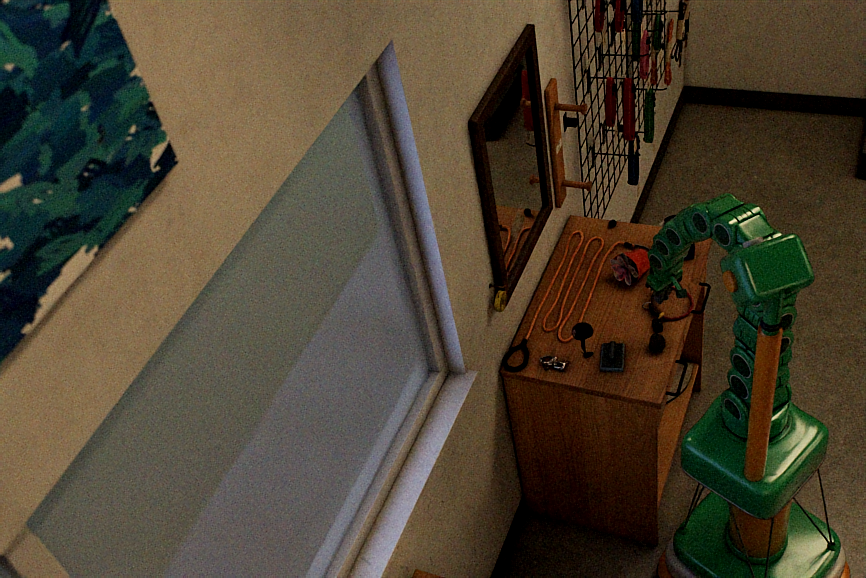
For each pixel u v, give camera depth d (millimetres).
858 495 3300
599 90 3476
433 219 2286
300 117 1678
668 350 2863
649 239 3212
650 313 2979
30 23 1070
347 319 4353
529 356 2944
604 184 3776
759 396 2245
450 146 2308
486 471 2989
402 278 2400
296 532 3599
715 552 2971
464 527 2881
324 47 1713
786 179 4490
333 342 4266
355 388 4052
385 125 2089
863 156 4295
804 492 3344
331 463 3797
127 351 1364
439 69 2177
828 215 4275
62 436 1273
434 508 2617
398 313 4322
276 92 1598
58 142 1136
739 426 2540
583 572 3280
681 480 3464
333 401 4023
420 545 2565
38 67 1090
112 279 1311
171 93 1359
